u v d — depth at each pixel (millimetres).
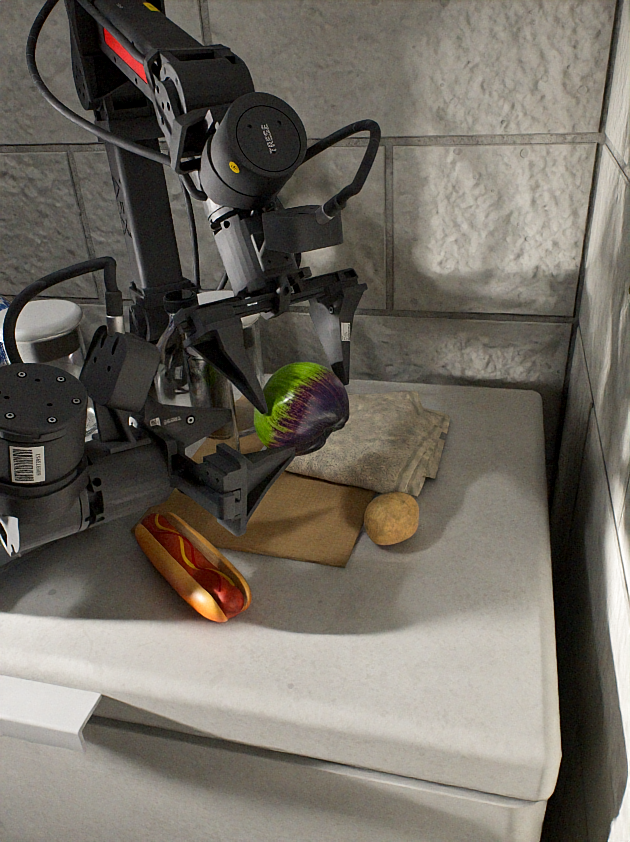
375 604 566
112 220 1014
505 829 496
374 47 820
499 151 843
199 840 610
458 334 972
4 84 951
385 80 835
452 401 854
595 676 587
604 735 530
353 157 888
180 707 511
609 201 723
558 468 1013
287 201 937
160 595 588
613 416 600
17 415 386
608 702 525
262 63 859
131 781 588
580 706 651
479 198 876
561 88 795
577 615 715
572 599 761
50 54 916
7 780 641
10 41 920
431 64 815
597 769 546
